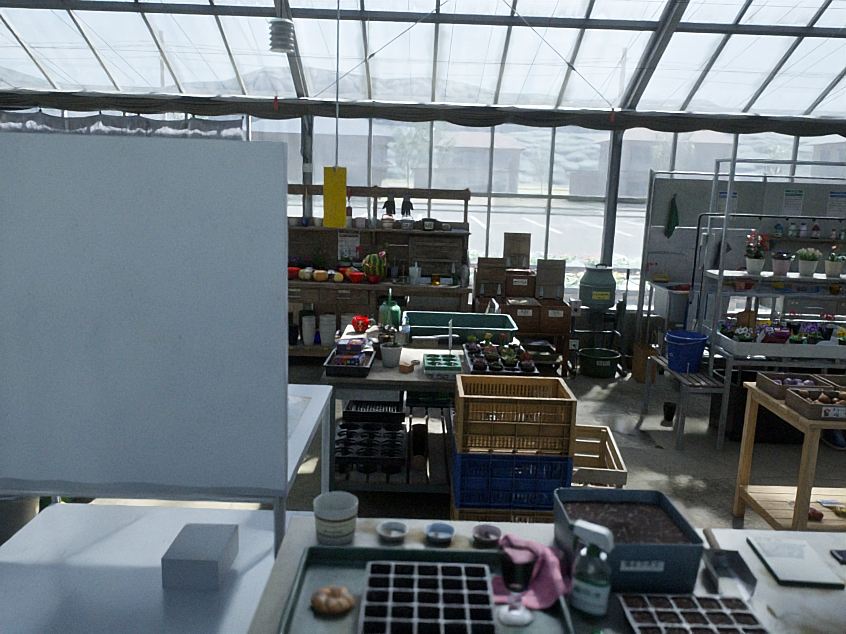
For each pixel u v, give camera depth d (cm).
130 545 291.3
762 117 636.8
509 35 593.4
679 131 666.5
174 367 205.9
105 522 309.4
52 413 209.5
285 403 209.4
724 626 147.5
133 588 261.5
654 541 171.6
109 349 205.8
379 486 368.4
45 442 211.0
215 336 204.1
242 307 203.1
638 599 157.0
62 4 566.7
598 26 571.6
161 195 196.9
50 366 206.7
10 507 328.6
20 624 238.9
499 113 639.1
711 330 507.8
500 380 348.6
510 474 323.0
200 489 214.6
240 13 569.2
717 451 480.8
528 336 738.4
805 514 323.1
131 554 284.5
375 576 160.7
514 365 366.9
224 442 210.2
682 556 165.0
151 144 194.5
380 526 191.2
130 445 211.6
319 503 189.7
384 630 144.7
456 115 644.8
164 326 203.8
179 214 197.8
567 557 176.6
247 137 700.7
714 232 704.6
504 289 673.5
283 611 155.7
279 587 164.7
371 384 358.1
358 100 637.0
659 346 703.2
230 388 207.3
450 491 369.0
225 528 283.3
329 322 646.5
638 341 721.1
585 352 679.5
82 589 259.8
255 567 278.3
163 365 206.0
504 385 349.1
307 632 147.9
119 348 205.9
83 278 201.2
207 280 200.9
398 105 634.6
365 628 144.7
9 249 200.0
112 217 198.6
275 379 206.2
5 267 201.3
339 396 370.8
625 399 590.3
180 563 260.1
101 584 263.4
